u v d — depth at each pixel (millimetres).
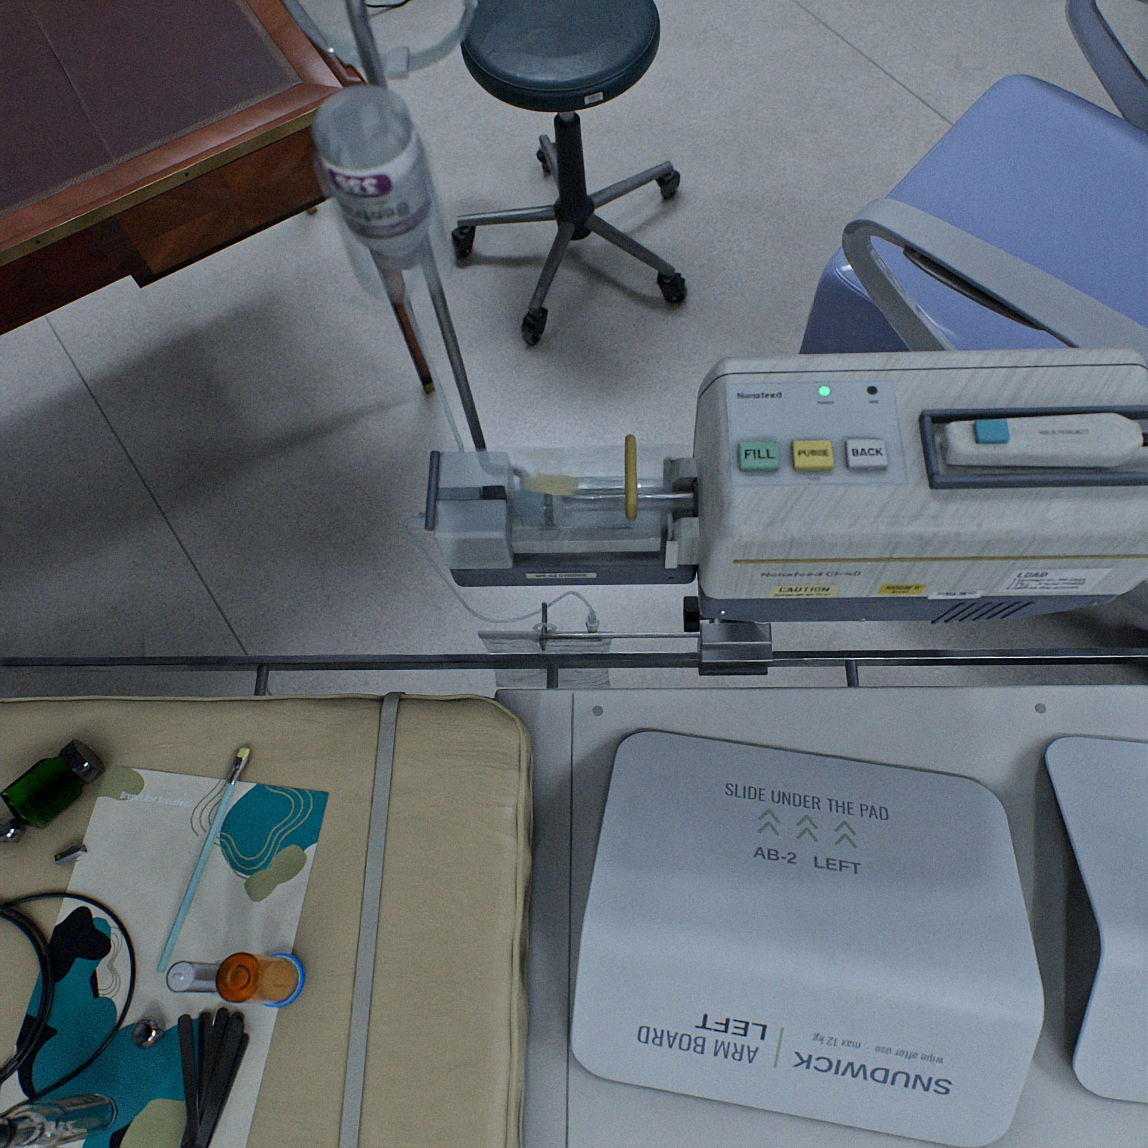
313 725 900
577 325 2138
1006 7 2484
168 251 1446
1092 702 946
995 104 1686
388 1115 765
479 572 836
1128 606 1804
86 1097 752
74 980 818
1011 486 679
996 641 1790
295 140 1413
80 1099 741
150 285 2250
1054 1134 800
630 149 2348
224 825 866
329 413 2076
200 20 1472
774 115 2370
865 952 774
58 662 1031
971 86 2376
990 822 879
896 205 1352
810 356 740
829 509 682
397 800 868
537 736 961
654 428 2018
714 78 2433
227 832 863
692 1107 822
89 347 2184
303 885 841
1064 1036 829
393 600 1887
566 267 2207
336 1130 763
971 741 937
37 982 819
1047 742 933
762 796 894
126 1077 786
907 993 759
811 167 2294
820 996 769
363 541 1944
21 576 1952
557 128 1897
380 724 896
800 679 1779
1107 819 853
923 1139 800
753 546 690
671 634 997
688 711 964
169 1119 771
